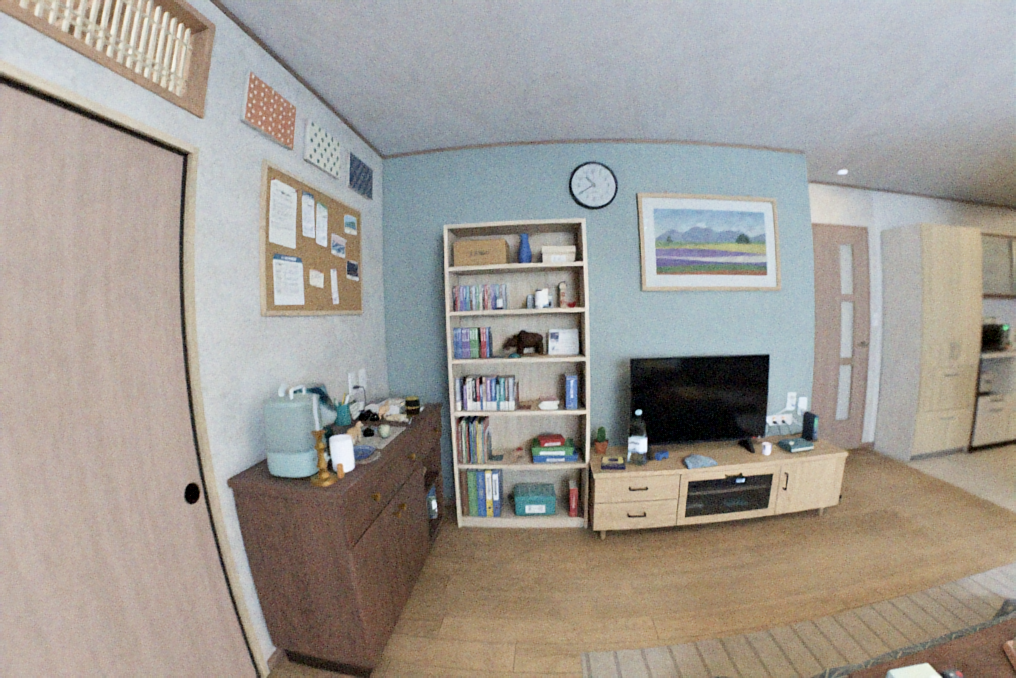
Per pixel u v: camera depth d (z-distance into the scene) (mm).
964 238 2193
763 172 2253
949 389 2312
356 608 1095
